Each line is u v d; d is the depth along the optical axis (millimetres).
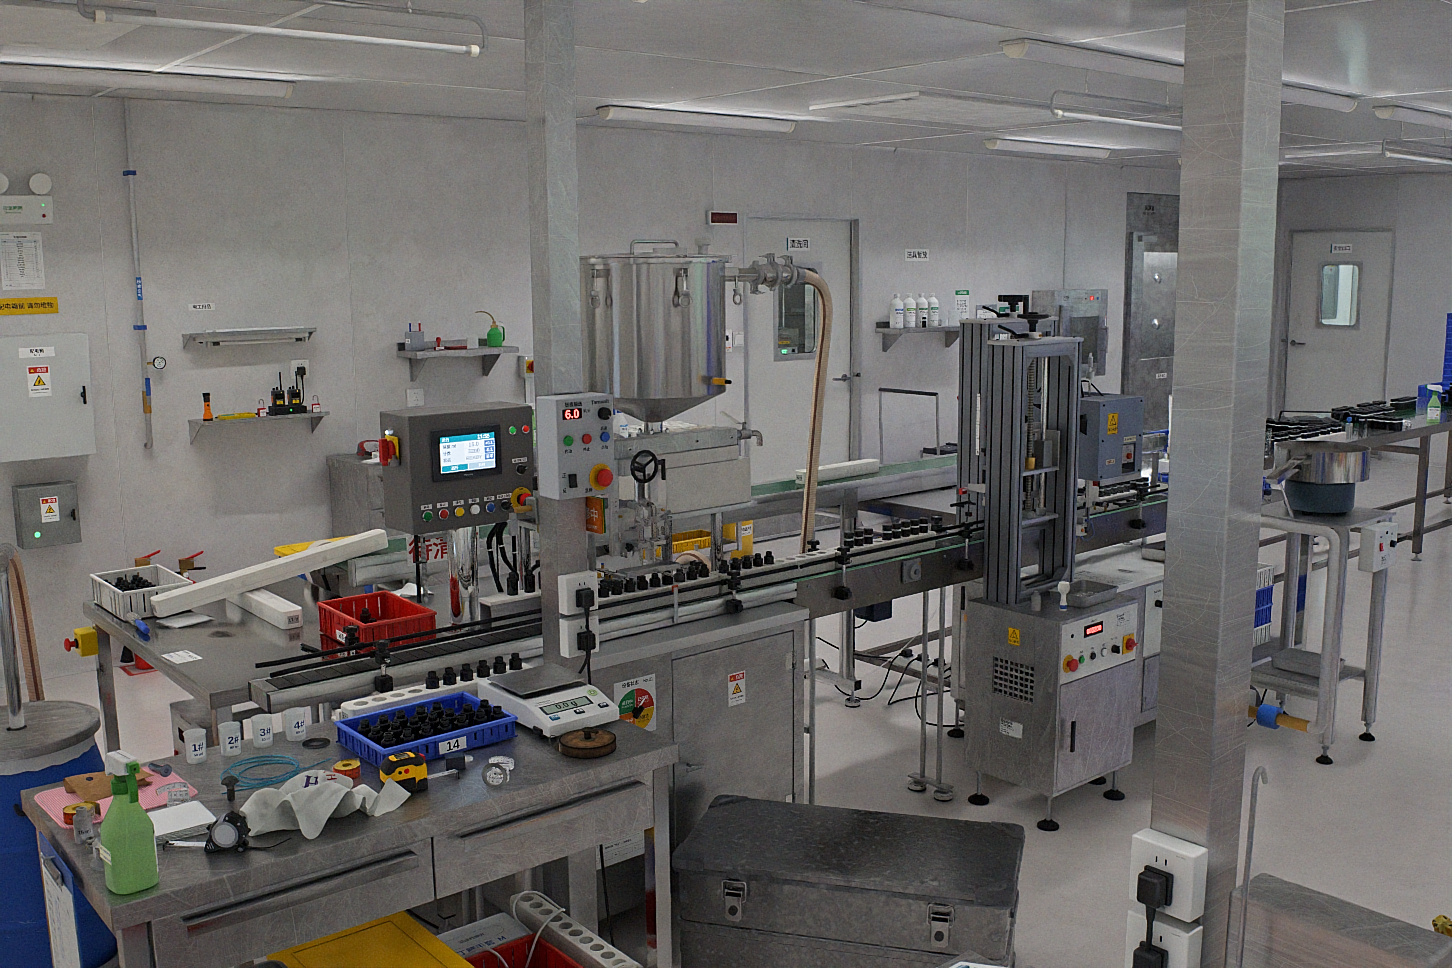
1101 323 10072
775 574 3813
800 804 3487
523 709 2744
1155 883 1556
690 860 3159
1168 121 7088
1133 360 10829
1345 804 4275
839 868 3112
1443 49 4590
